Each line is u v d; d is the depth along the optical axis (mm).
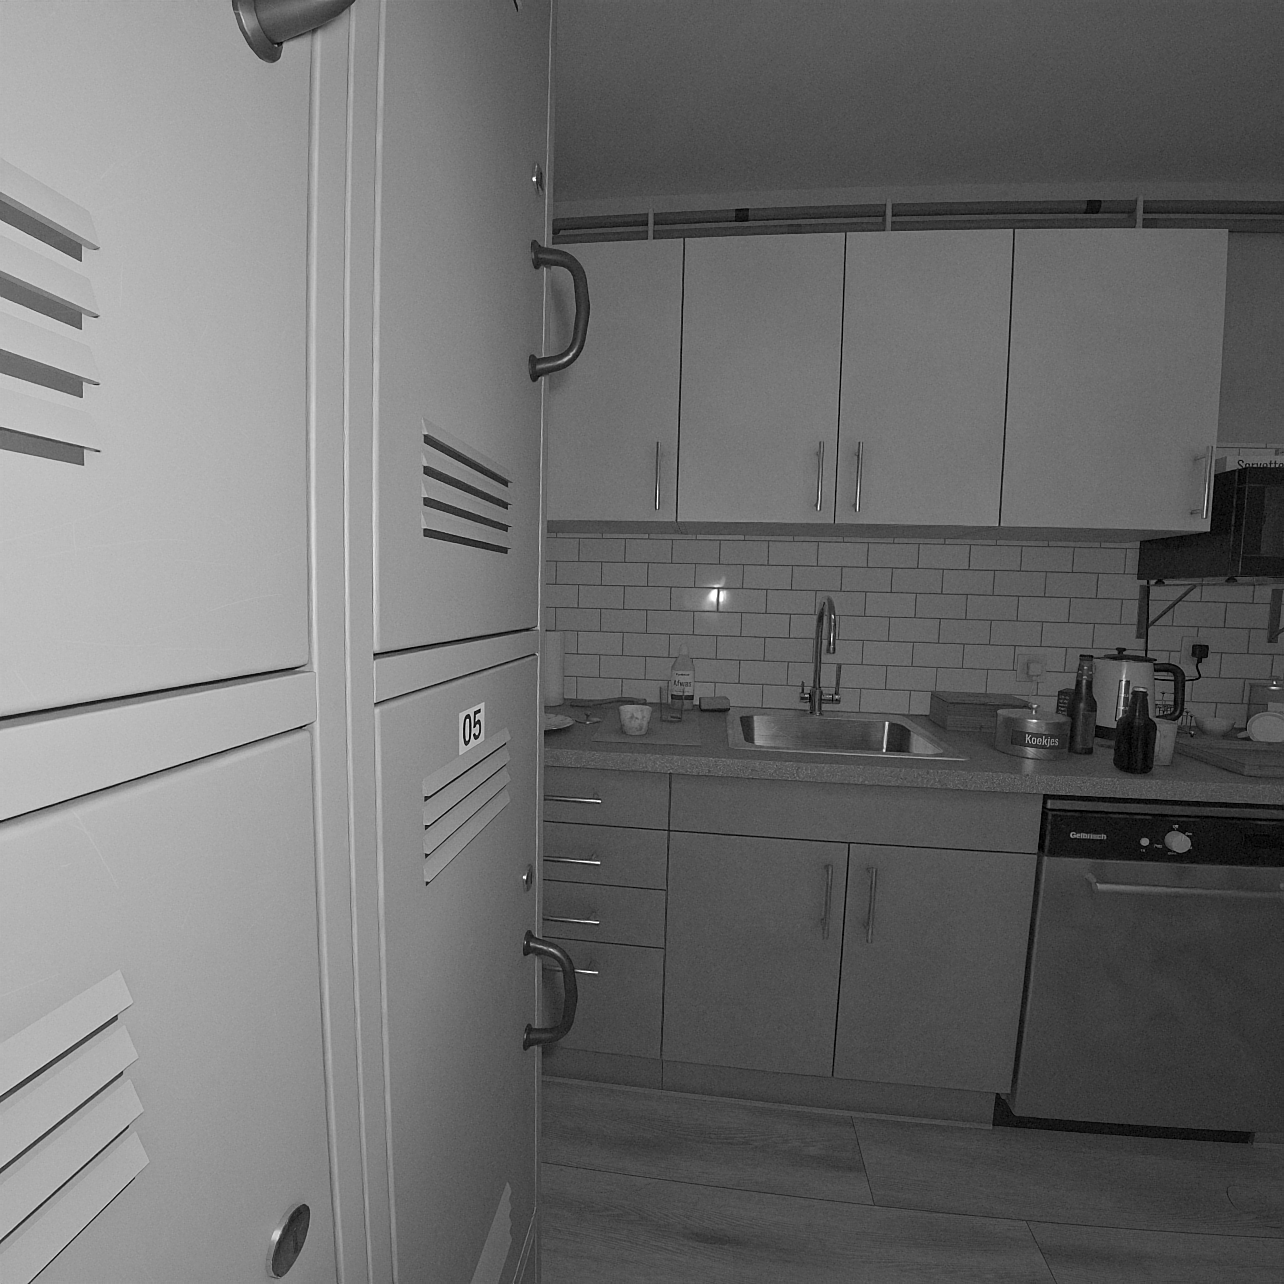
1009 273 1394
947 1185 1230
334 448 232
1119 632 1728
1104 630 1732
